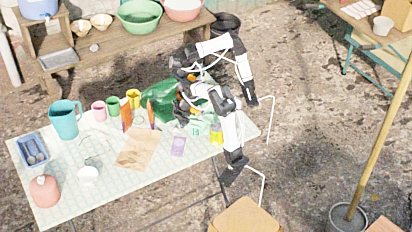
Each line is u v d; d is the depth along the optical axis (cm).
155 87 269.2
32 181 216.2
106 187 228.3
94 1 367.7
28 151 243.4
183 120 244.5
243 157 231.6
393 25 307.9
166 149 245.9
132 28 356.7
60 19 347.3
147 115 263.5
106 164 238.3
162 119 257.8
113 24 371.3
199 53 241.4
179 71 250.9
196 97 238.5
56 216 216.5
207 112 265.3
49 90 341.8
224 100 215.1
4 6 334.3
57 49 347.4
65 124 240.0
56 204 221.1
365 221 279.4
